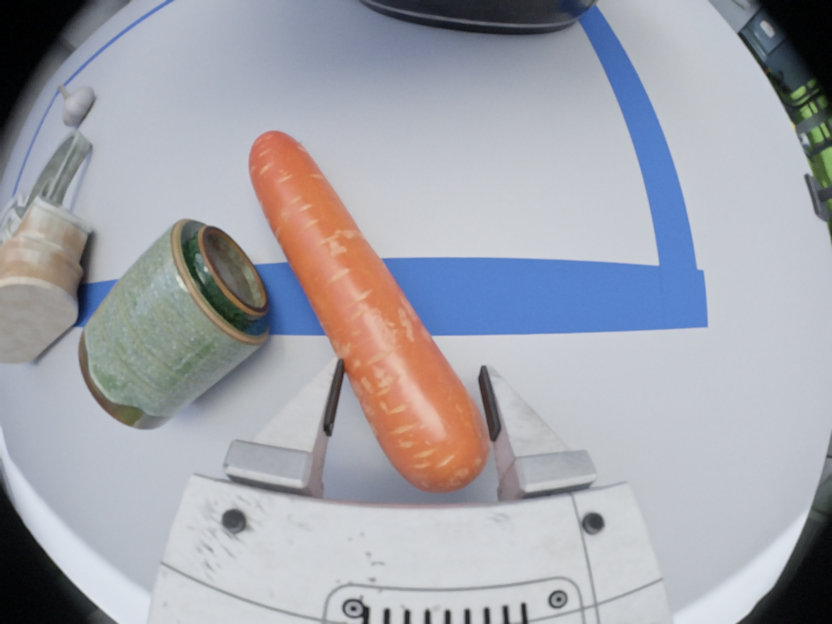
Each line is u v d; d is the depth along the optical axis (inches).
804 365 5.53
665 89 6.41
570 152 6.22
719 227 6.02
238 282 5.10
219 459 5.85
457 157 6.25
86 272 6.35
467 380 5.90
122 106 6.96
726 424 5.59
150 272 3.36
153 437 5.90
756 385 5.62
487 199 6.16
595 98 6.36
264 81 6.61
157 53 7.19
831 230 34.65
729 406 5.63
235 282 4.97
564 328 5.92
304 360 5.99
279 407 5.92
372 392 4.47
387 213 6.18
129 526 5.65
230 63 6.77
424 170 6.24
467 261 6.06
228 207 6.29
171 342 3.53
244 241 6.21
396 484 5.76
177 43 7.15
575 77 6.42
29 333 4.56
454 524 2.29
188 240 3.89
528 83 6.41
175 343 3.57
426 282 6.04
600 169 6.18
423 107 6.37
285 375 5.97
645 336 5.87
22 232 3.26
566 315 5.94
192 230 4.16
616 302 5.93
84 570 5.26
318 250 4.73
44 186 5.49
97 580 5.25
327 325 4.83
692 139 6.25
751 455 5.43
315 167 5.32
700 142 6.24
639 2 6.93
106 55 7.82
